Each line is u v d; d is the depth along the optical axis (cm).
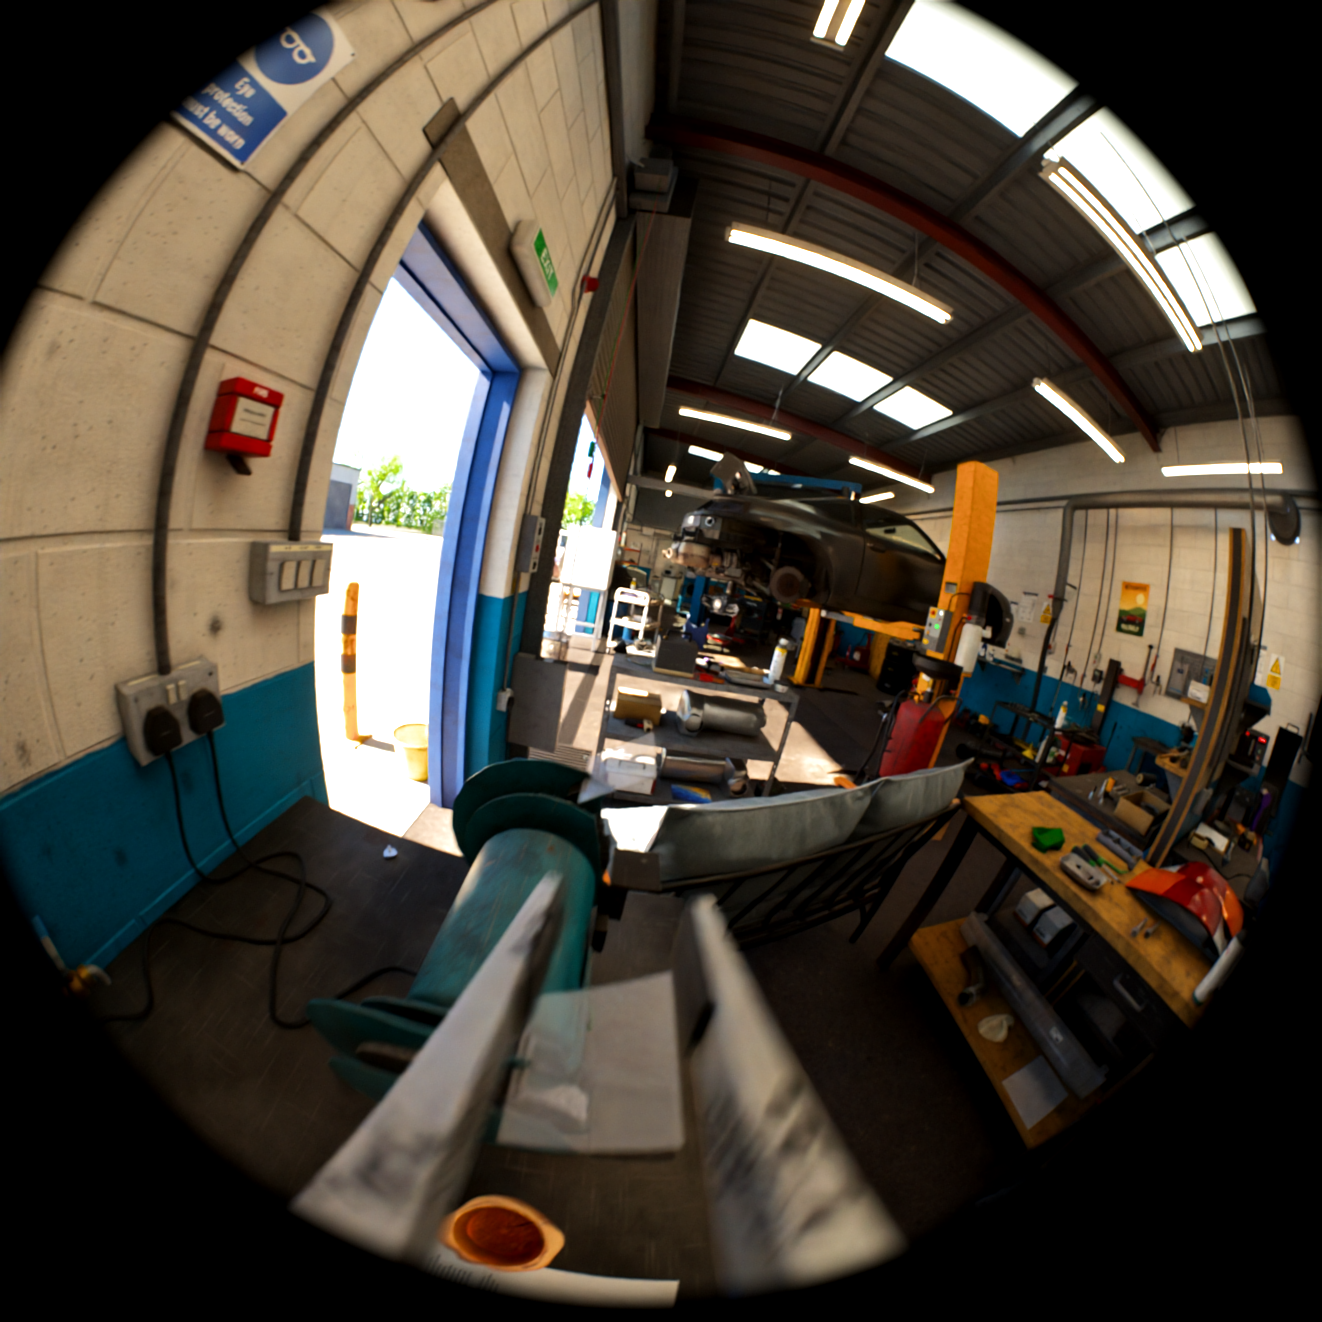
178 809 22.8
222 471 31.1
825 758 324.7
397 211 37.1
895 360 388.3
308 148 14.0
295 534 45.9
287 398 38.3
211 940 18.5
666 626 900.4
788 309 376.0
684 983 5.8
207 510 30.3
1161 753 137.0
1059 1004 45.3
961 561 267.9
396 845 50.1
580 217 120.1
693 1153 14.2
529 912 6.2
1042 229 98.8
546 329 133.0
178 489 24.8
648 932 45.9
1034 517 393.2
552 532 201.5
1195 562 132.8
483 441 152.4
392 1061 10.3
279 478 42.0
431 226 59.7
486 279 86.2
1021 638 407.6
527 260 86.4
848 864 90.7
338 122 13.8
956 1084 41.8
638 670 198.4
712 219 264.3
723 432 891.4
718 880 67.5
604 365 230.0
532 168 68.6
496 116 41.1
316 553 50.0
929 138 86.2
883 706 528.4
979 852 181.8
